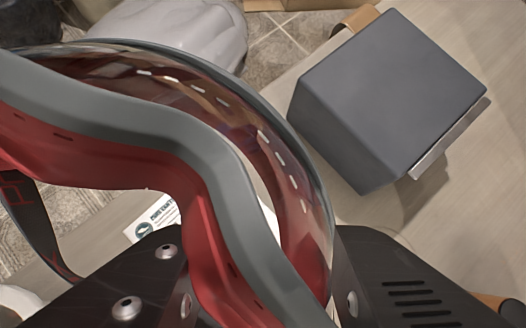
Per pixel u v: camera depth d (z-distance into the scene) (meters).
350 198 0.289
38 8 1.035
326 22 1.357
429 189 0.299
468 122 0.238
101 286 0.072
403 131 0.231
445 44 0.356
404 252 0.085
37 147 0.072
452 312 0.064
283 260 0.068
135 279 0.074
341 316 0.090
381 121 0.232
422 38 0.260
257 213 0.068
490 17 0.374
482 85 0.250
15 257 0.967
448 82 0.248
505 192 0.304
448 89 0.246
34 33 1.070
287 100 0.316
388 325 0.061
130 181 0.082
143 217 0.268
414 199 0.294
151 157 0.077
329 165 0.298
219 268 0.073
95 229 0.262
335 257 0.099
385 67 0.248
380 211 0.288
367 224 0.283
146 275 0.075
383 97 0.239
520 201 0.303
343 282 0.088
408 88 0.243
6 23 0.982
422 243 0.282
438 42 0.356
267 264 0.067
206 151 0.074
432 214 0.291
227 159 0.074
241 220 0.068
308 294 0.073
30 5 0.999
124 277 0.075
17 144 0.082
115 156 0.072
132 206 0.270
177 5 1.074
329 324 0.085
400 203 0.292
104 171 0.075
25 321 0.062
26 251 0.975
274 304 0.070
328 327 0.085
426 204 0.294
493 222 0.294
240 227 0.067
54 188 1.042
